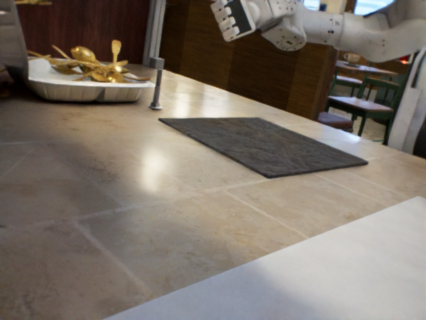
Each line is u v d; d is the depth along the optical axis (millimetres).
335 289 290
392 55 1060
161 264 281
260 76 2353
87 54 699
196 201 385
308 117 2159
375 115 3285
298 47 1083
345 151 661
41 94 615
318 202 437
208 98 878
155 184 405
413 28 1000
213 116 727
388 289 302
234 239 331
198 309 245
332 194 467
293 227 370
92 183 382
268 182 467
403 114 864
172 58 2871
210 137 582
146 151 492
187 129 600
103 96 666
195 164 479
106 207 343
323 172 537
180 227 334
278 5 967
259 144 593
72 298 235
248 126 685
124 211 342
